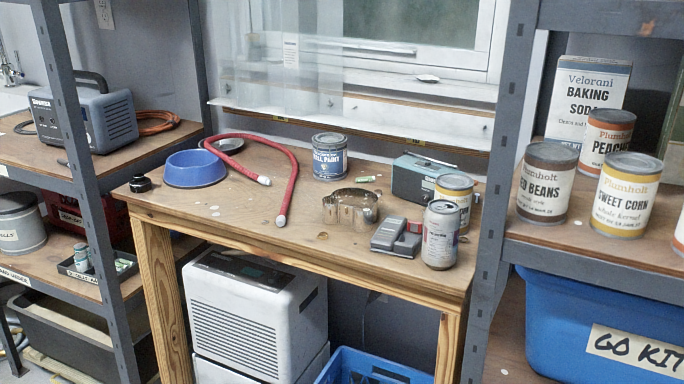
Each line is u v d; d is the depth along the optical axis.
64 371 1.776
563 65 1.060
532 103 1.230
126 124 1.435
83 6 1.752
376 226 1.160
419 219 1.187
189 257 1.671
